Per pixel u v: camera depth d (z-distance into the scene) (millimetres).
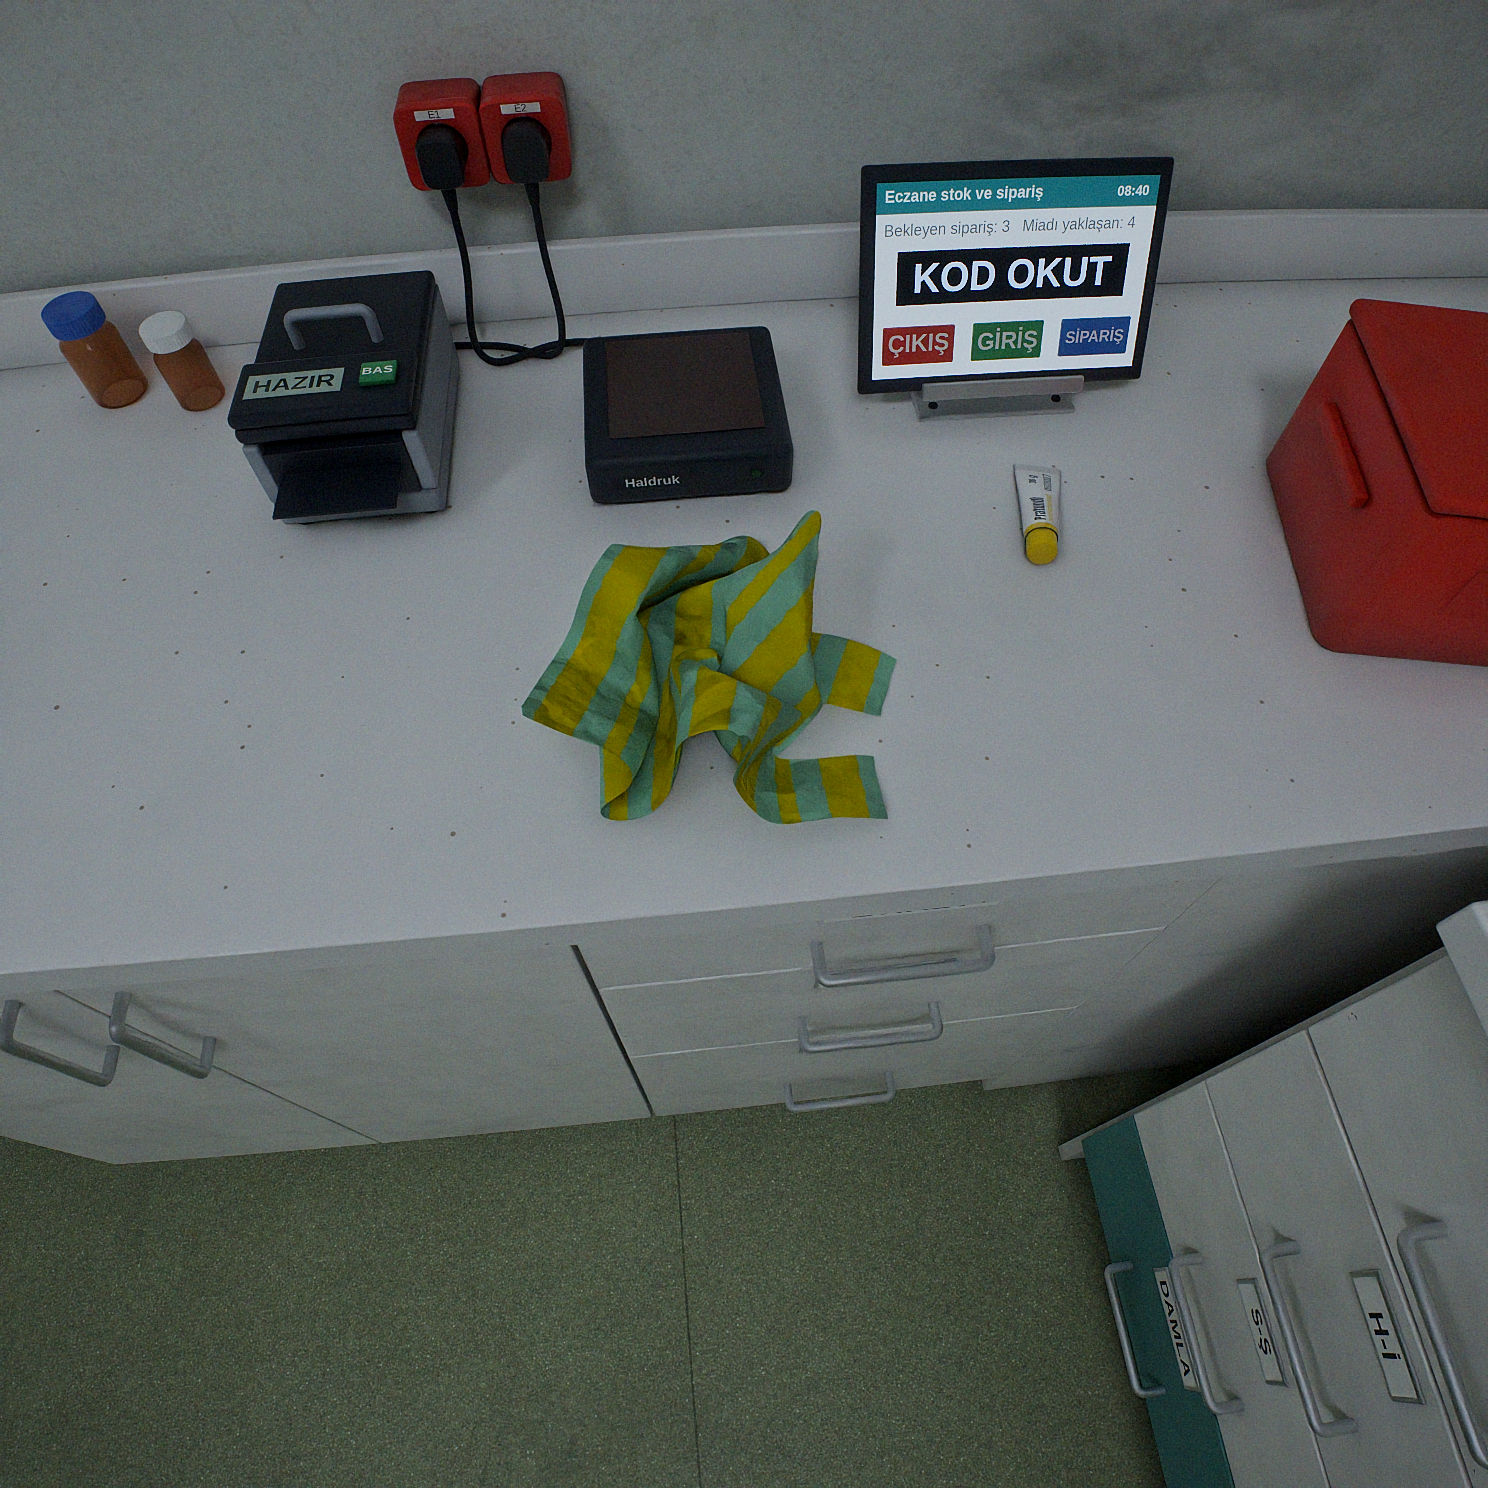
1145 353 851
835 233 834
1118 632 682
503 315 868
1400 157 839
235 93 703
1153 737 635
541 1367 1190
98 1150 1128
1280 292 906
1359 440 631
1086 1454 1137
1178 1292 878
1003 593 701
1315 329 875
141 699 652
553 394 819
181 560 720
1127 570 713
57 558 722
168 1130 1058
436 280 831
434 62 703
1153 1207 994
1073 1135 1340
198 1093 920
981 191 698
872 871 584
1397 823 600
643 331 865
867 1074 1160
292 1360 1190
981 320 751
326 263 809
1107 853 590
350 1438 1145
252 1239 1265
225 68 687
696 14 696
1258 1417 803
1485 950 512
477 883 580
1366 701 651
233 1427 1148
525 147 700
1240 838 595
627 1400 1172
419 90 704
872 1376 1185
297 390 654
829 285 878
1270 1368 776
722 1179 1311
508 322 873
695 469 714
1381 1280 632
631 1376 1186
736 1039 935
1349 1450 675
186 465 776
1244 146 821
